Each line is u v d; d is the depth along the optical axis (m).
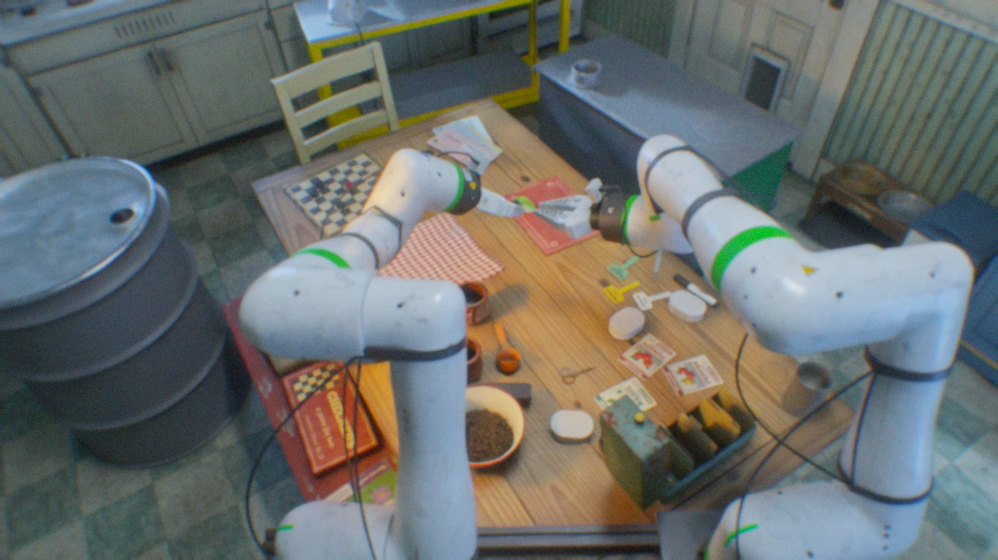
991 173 2.348
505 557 1.205
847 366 2.344
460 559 0.927
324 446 1.680
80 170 1.987
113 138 3.081
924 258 0.784
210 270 2.851
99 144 3.064
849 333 0.763
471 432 1.371
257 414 2.321
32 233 1.787
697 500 1.263
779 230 0.853
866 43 2.564
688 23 3.344
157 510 2.083
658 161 1.098
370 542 0.902
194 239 3.000
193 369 2.068
